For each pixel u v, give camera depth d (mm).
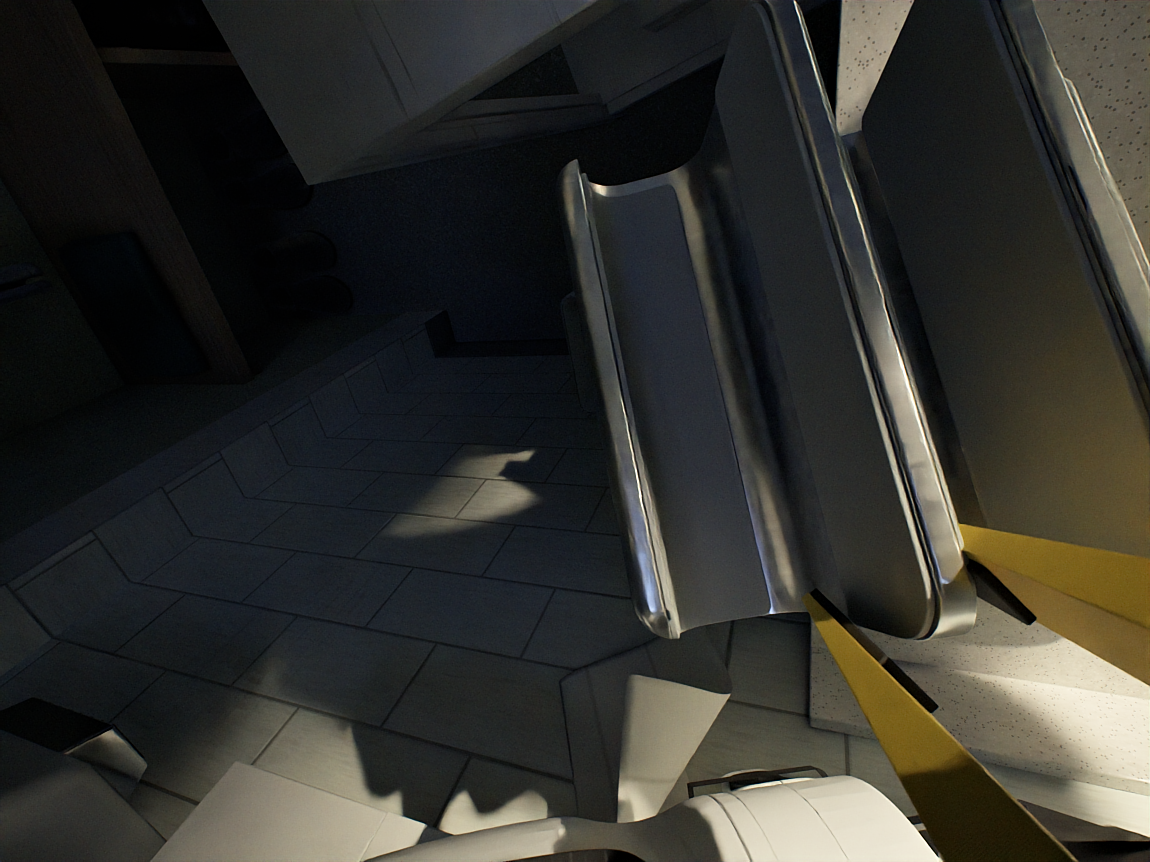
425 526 797
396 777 482
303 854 327
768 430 159
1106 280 100
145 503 811
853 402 110
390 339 1317
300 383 1144
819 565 141
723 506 163
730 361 170
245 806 358
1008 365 129
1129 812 378
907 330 169
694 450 167
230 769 382
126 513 789
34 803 371
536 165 1207
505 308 1410
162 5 1193
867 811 152
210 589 750
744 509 162
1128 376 98
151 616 721
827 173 110
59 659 678
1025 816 58
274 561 782
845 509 120
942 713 439
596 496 794
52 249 1178
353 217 1423
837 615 114
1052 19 262
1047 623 93
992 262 127
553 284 1334
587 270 157
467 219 1323
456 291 1433
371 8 361
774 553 159
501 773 470
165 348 1170
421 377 1326
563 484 834
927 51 135
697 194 179
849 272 107
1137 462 99
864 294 105
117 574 781
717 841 146
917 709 79
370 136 405
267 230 1533
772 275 136
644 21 805
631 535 143
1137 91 265
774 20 118
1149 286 156
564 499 800
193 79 1236
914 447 99
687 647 505
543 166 1203
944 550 96
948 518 97
